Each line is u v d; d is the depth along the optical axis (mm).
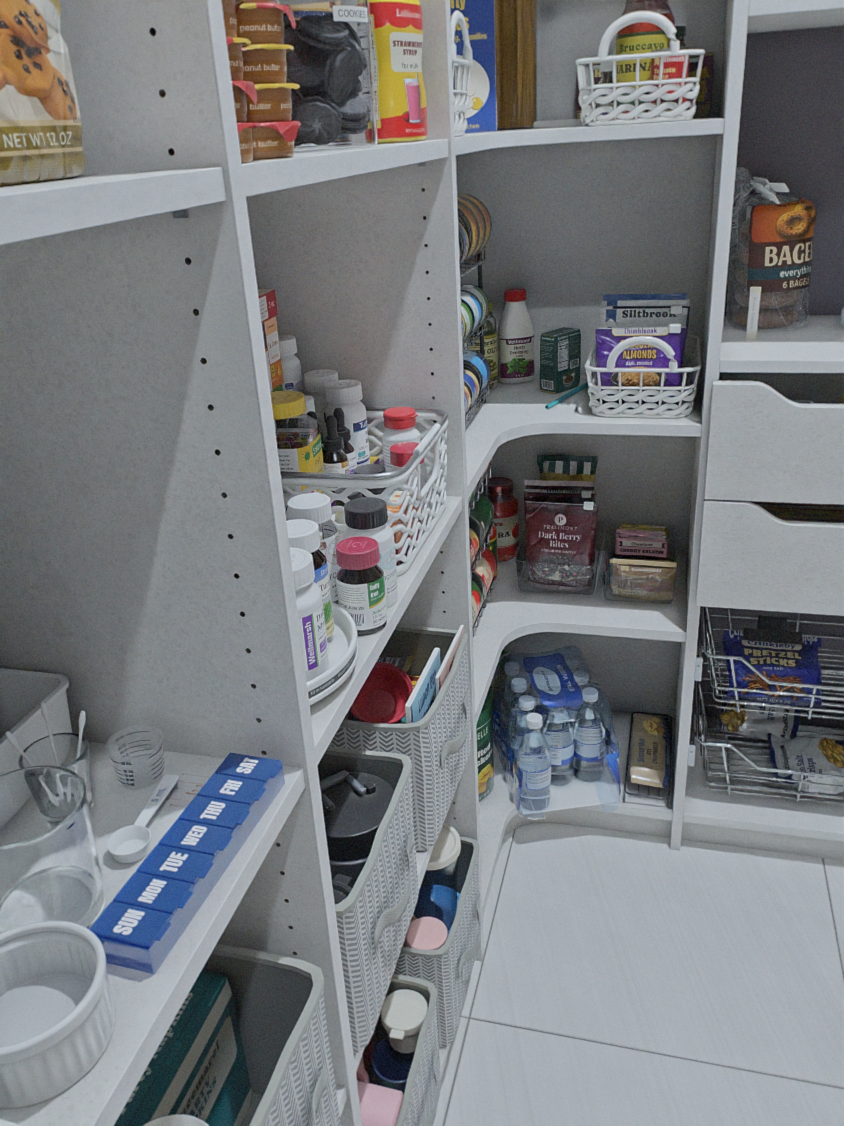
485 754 1864
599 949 1658
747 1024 1505
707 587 1592
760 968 1601
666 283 1739
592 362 1658
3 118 450
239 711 744
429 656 1353
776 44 1554
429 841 1196
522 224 1761
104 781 751
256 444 638
